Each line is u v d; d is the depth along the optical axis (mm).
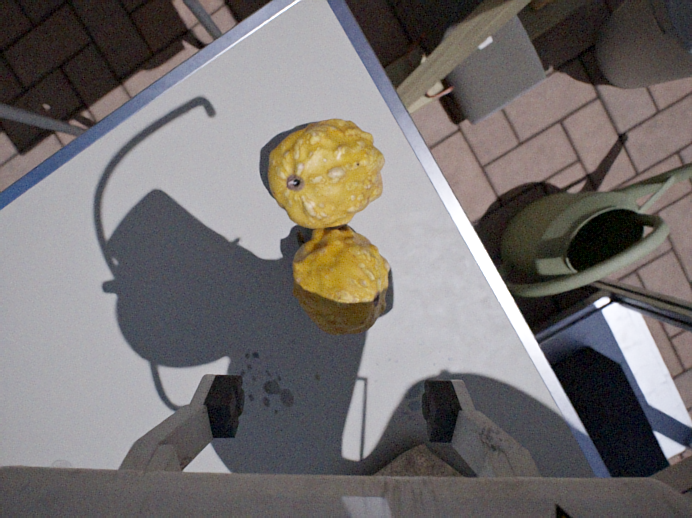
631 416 761
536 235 791
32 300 279
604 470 290
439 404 131
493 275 268
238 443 293
